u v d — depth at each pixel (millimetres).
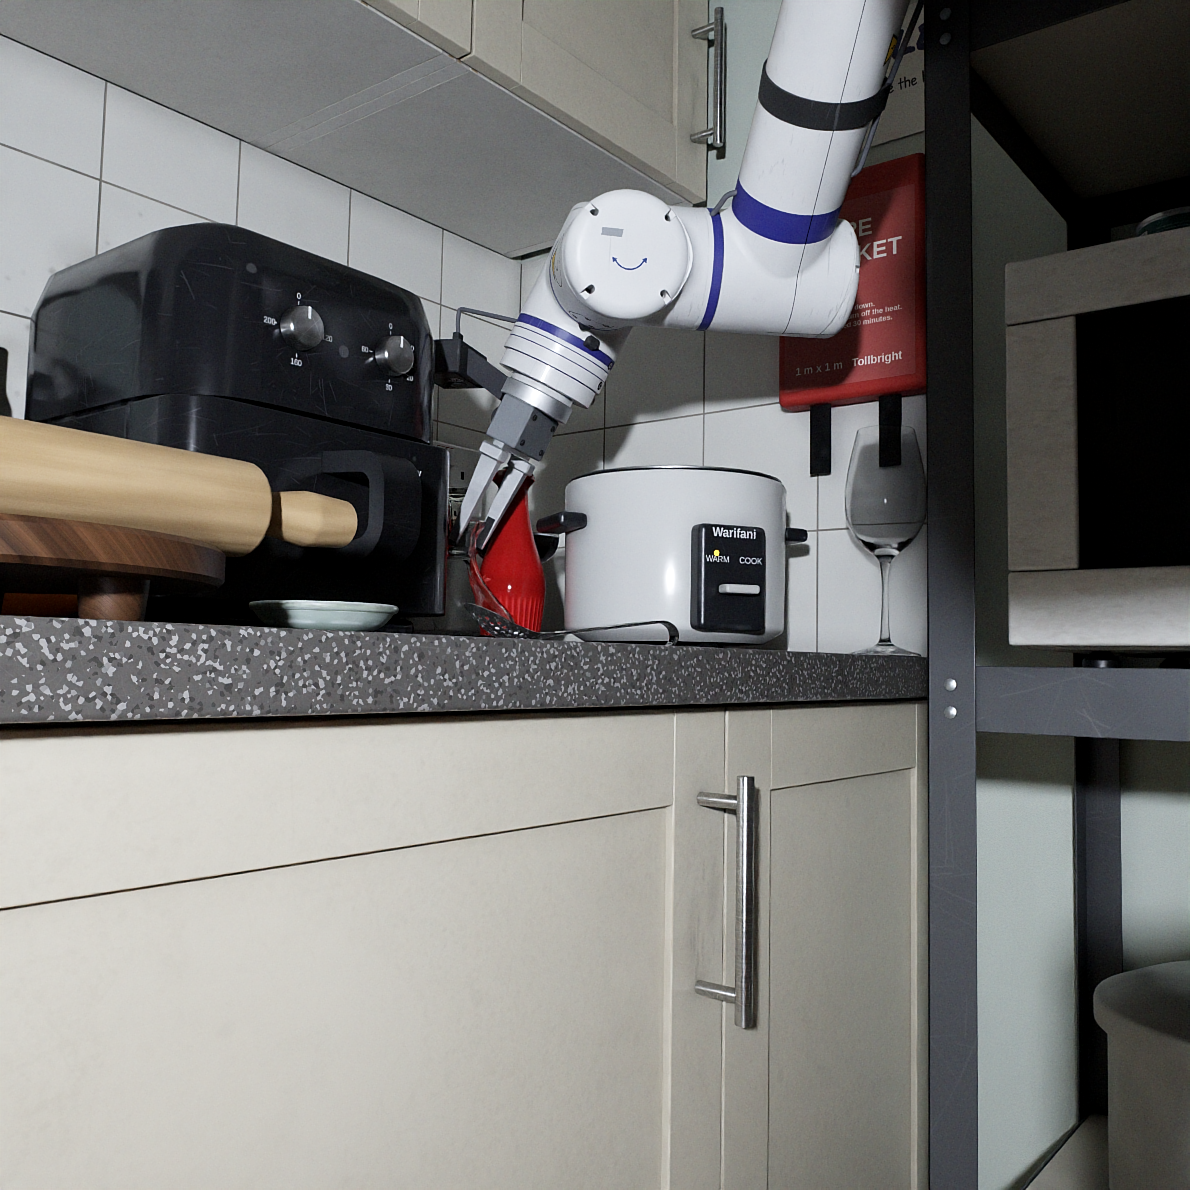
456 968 591
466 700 559
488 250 1487
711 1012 775
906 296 1148
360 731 537
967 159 749
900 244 1156
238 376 788
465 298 1450
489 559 1130
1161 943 1001
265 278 804
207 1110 472
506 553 1124
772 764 854
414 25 971
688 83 1304
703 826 774
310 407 831
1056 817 1064
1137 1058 780
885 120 1221
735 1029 799
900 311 1151
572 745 664
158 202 1108
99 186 1060
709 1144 768
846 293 914
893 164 1167
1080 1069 994
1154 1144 761
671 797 744
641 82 1238
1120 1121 800
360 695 506
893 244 1160
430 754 573
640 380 1398
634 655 673
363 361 872
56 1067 423
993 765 1104
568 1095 660
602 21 1184
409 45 1000
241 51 1015
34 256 1009
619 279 869
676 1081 738
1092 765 1031
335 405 849
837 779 953
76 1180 427
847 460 1216
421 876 573
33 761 414
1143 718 661
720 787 793
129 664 419
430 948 577
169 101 1108
